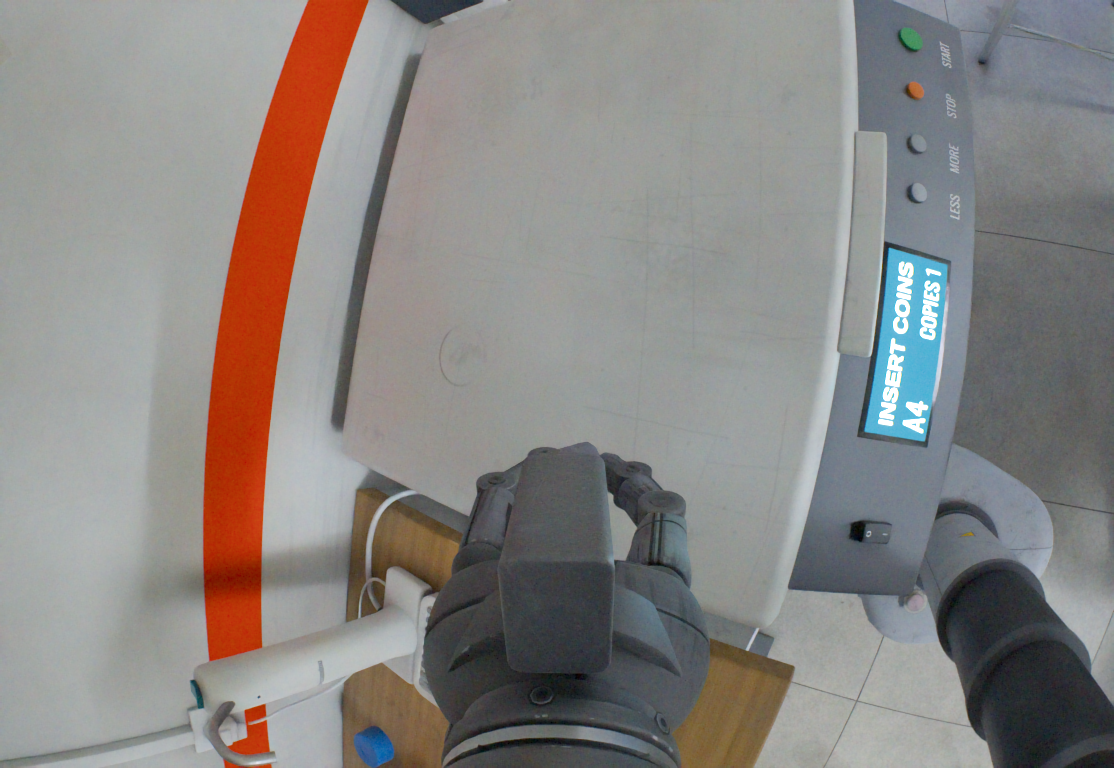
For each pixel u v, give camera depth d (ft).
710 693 1.245
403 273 1.731
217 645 1.640
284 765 1.903
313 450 1.988
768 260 1.056
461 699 0.238
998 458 2.840
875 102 1.069
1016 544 2.129
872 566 1.076
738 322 1.086
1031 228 2.759
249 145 1.544
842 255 0.972
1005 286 2.889
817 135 1.001
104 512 1.272
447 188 1.647
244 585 1.749
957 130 1.047
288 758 1.926
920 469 1.066
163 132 1.276
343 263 1.981
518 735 0.183
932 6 3.126
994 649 1.008
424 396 1.617
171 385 1.459
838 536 1.085
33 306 1.030
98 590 1.238
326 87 1.736
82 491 1.206
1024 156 2.767
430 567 1.887
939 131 1.053
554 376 1.345
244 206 1.581
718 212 1.128
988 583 1.389
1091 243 2.449
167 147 1.301
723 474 1.075
